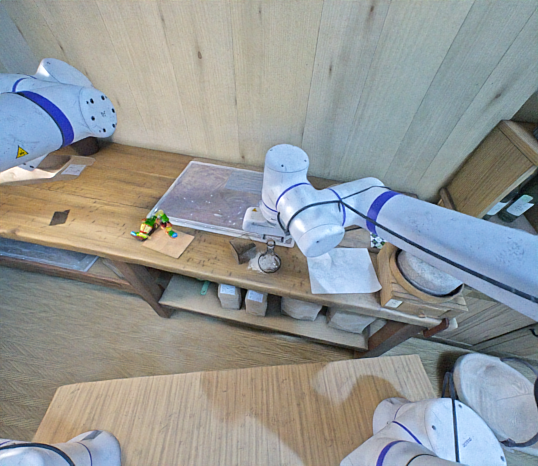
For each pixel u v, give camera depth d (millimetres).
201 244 1006
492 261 305
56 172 745
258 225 709
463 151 1118
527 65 867
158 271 1459
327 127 1161
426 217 387
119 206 1124
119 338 1448
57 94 461
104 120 532
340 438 734
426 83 953
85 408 748
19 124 389
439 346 1533
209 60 1045
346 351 1479
